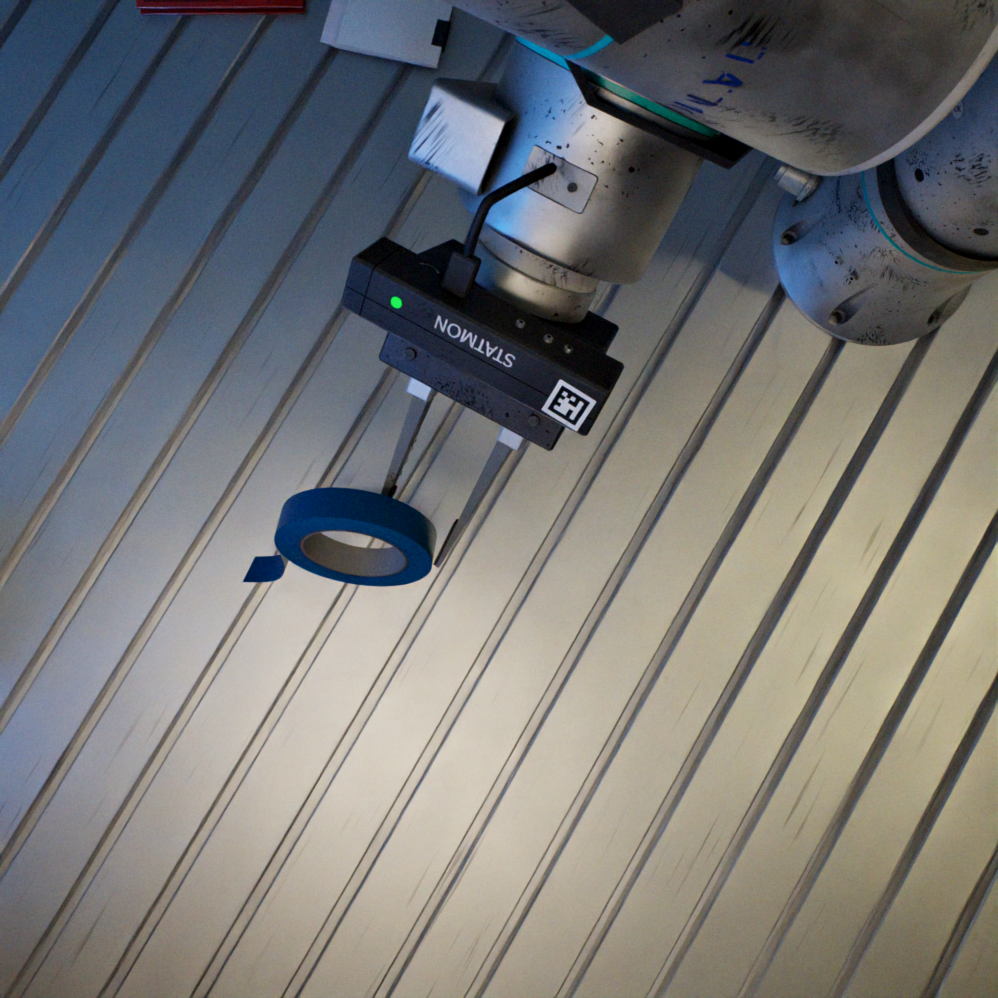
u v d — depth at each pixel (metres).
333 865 0.622
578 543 0.642
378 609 0.637
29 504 0.641
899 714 0.638
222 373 0.662
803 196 0.629
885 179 0.509
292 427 0.647
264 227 0.659
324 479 0.653
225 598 0.636
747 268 0.660
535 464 0.646
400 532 0.468
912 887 0.624
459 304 0.360
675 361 0.653
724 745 0.631
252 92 0.667
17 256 0.655
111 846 0.634
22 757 0.626
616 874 0.623
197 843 0.634
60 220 0.670
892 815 0.628
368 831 0.624
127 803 0.633
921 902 0.624
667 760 0.630
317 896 0.620
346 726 0.630
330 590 0.638
